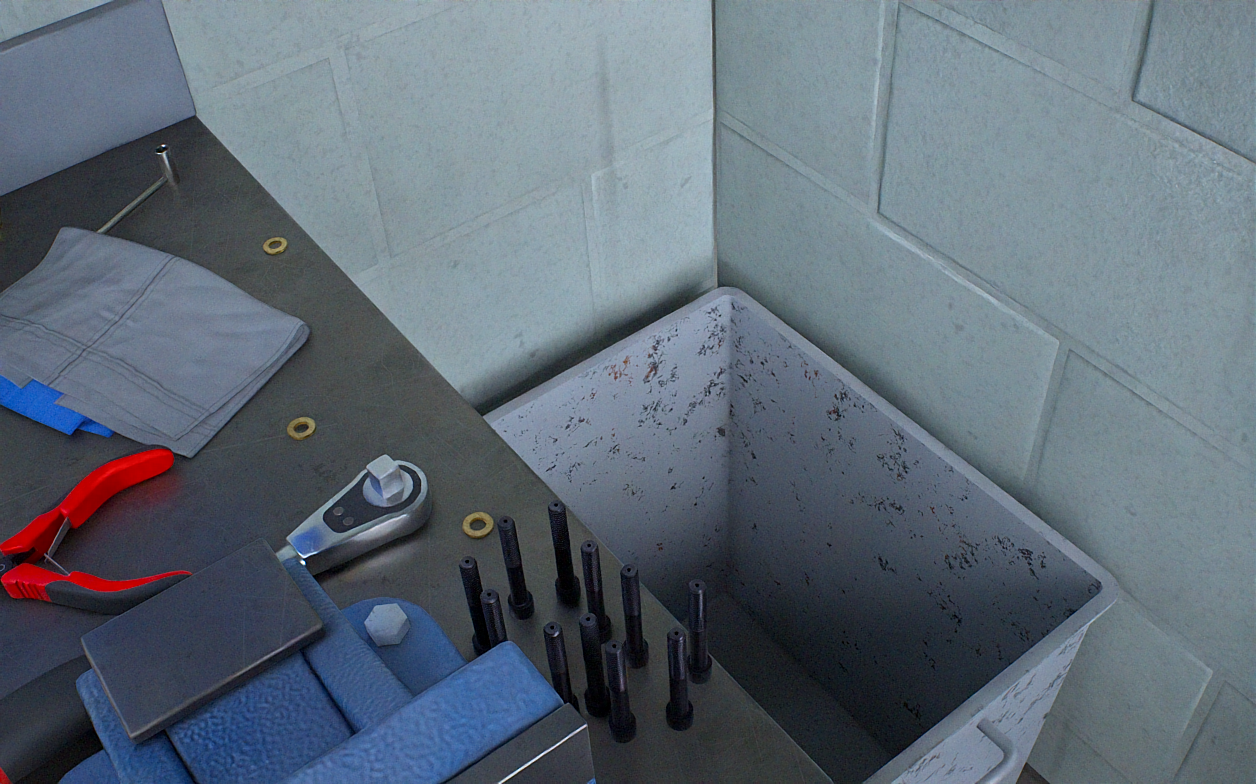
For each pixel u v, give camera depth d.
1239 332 0.892
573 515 0.648
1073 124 0.932
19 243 0.839
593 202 1.279
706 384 1.438
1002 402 1.146
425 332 1.232
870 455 1.288
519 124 1.161
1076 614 1.060
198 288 0.760
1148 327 0.962
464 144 1.135
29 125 0.865
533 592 0.614
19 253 0.831
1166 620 1.095
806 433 1.369
